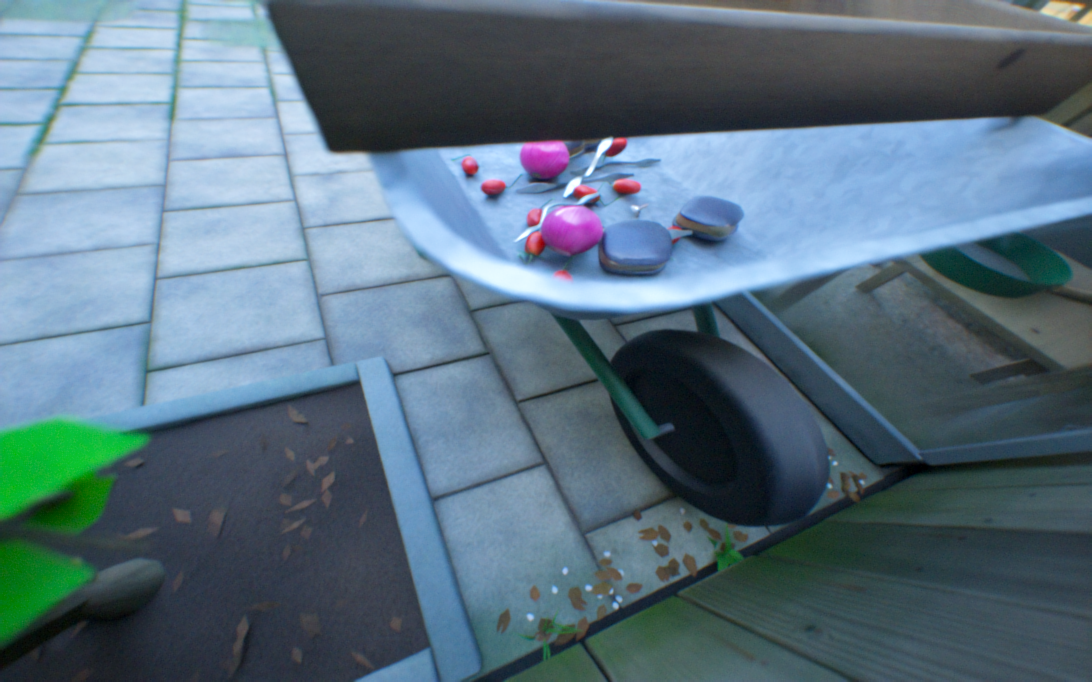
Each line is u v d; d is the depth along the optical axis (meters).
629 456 0.686
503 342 0.810
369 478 0.588
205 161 1.076
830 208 0.488
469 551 0.564
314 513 0.550
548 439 0.687
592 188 0.600
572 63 0.176
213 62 1.470
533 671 0.455
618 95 0.199
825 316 0.982
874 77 0.249
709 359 0.431
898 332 0.978
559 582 0.554
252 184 1.037
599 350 0.528
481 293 0.889
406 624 0.489
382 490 0.583
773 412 0.383
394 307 0.832
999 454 0.561
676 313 0.927
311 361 0.727
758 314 0.856
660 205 0.594
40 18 1.531
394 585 0.510
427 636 0.485
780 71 0.219
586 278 0.469
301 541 0.527
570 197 0.577
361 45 0.144
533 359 0.792
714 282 0.157
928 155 0.418
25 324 0.703
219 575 0.498
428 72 0.160
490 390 0.735
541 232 0.446
